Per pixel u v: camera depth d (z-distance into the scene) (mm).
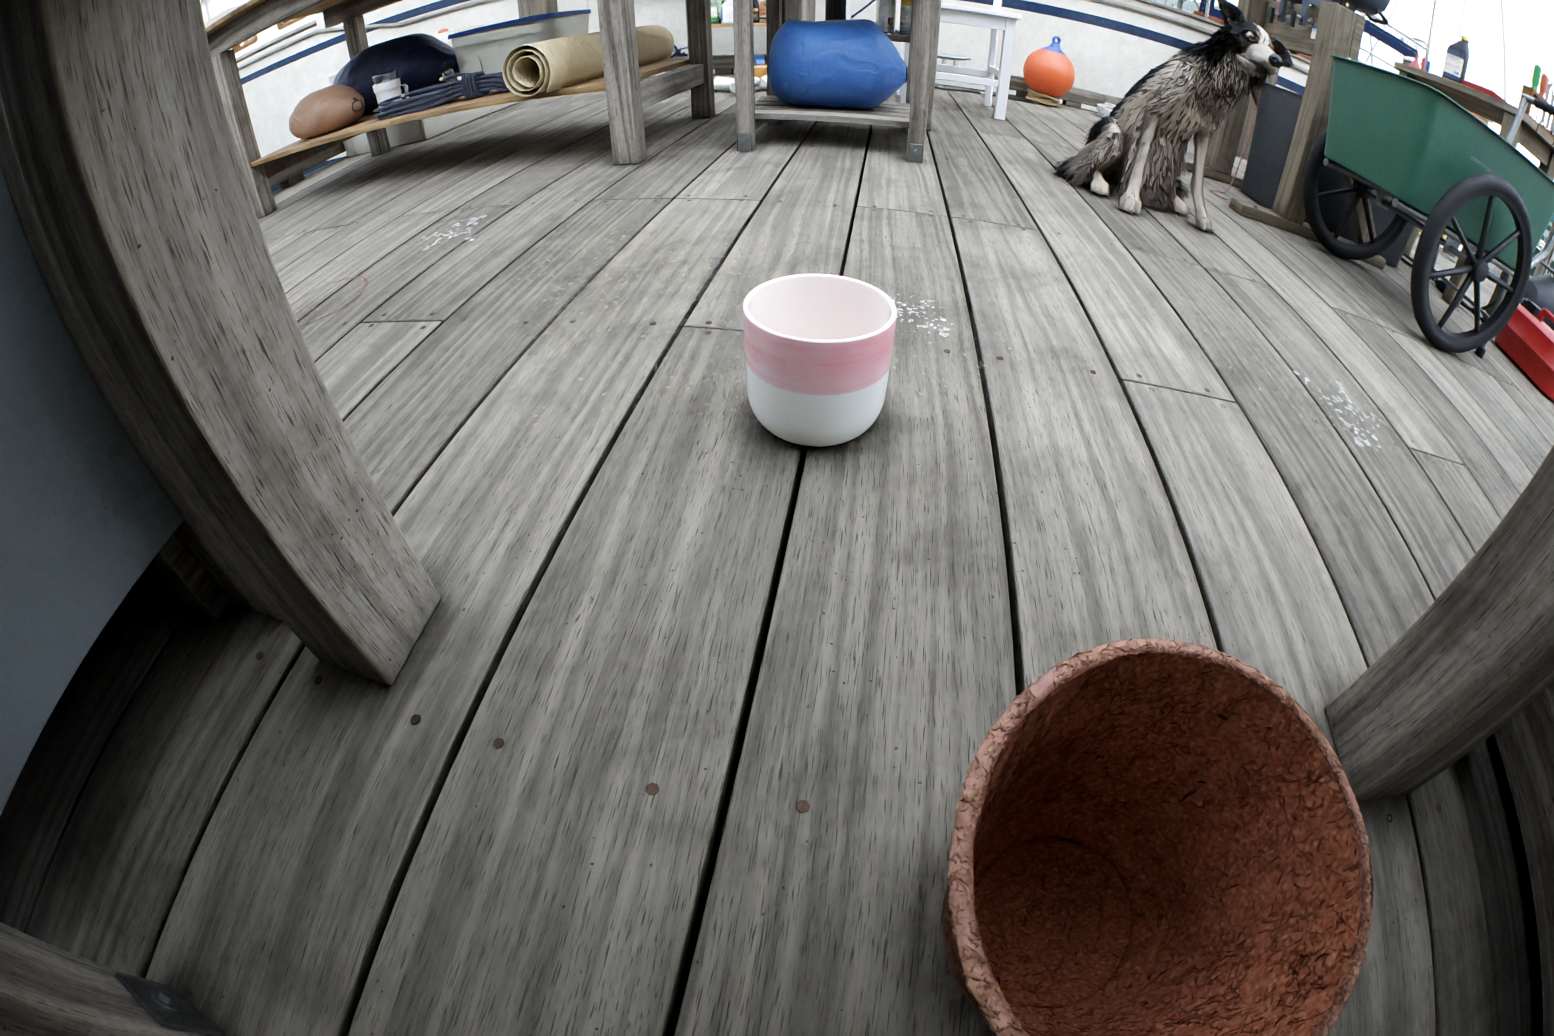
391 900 291
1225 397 661
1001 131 1898
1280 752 206
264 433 265
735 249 949
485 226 1133
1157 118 1102
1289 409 649
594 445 591
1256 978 157
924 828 331
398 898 287
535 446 593
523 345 742
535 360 713
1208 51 907
